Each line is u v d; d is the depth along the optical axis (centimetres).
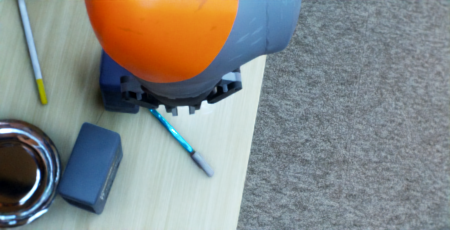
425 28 210.4
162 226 100.1
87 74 103.8
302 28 205.9
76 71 103.7
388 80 205.3
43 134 97.6
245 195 193.2
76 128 101.8
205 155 103.1
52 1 105.6
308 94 201.6
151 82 57.0
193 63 50.6
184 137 103.3
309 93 201.7
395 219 196.4
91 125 87.1
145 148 102.3
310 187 195.7
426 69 207.5
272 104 199.8
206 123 104.2
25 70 102.9
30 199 97.7
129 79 74.3
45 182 98.4
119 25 47.1
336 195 196.0
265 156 196.2
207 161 102.9
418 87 205.9
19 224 94.5
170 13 46.9
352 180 197.5
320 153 198.2
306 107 200.7
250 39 51.3
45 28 104.6
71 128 101.8
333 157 198.4
